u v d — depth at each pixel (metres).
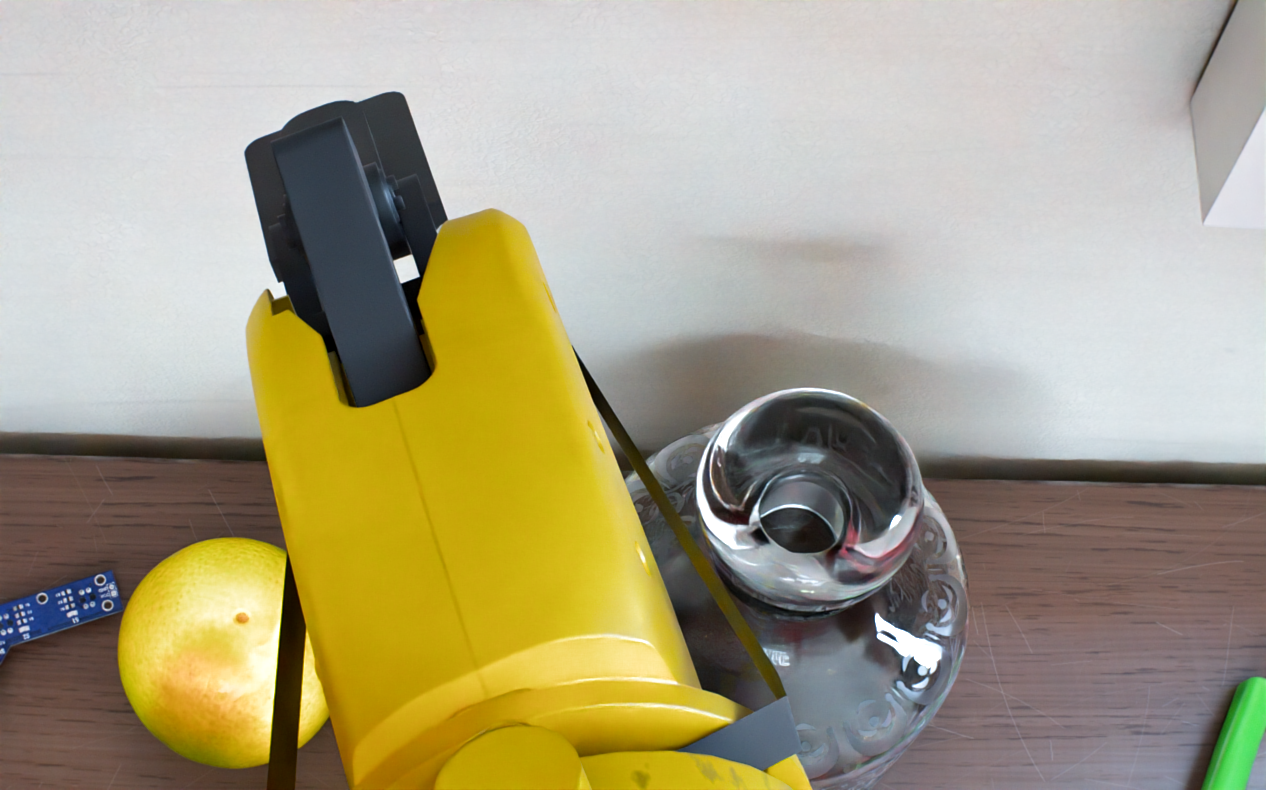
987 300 0.785
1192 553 0.891
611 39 0.640
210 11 0.627
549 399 0.357
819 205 0.726
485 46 0.644
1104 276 0.767
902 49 0.642
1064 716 0.866
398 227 0.408
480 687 0.329
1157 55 0.640
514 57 0.649
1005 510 0.895
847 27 0.632
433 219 0.438
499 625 0.329
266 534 0.881
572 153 0.698
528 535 0.338
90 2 0.623
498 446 0.350
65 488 0.884
